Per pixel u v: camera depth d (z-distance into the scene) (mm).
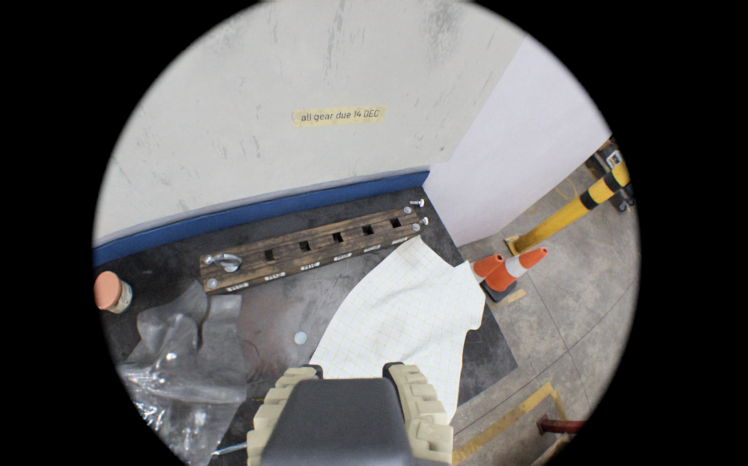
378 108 368
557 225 1436
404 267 585
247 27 203
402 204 668
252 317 473
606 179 1083
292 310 494
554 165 991
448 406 471
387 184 634
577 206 1280
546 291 1705
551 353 1500
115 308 389
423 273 588
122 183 289
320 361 443
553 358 1487
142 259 469
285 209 564
